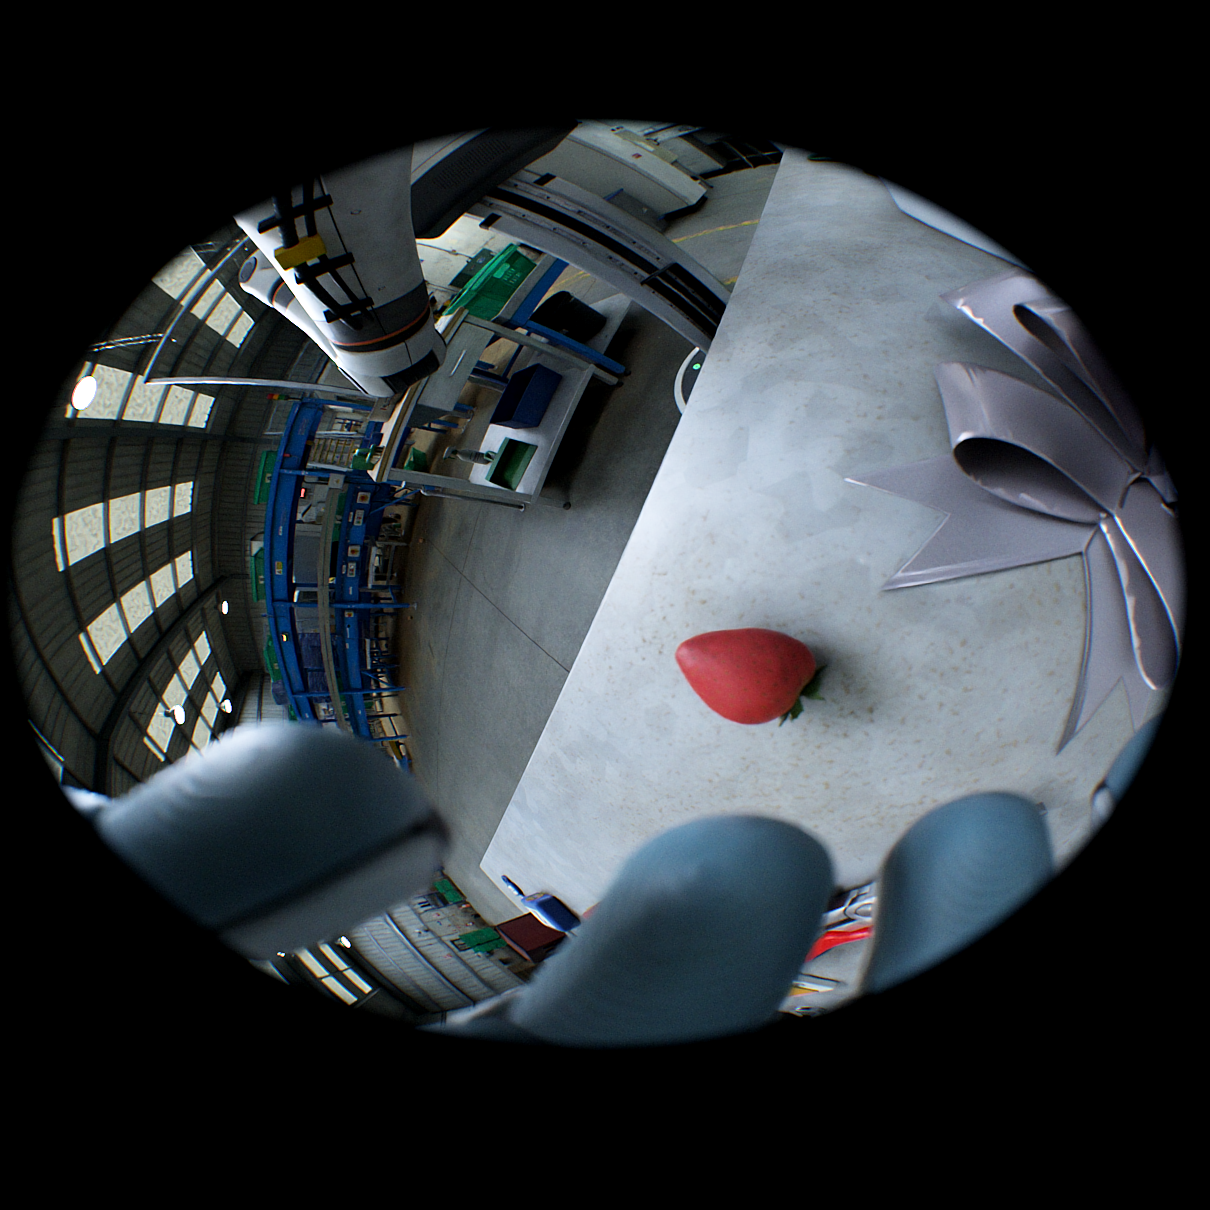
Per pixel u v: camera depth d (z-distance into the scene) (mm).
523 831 154
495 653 1874
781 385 64
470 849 2928
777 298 55
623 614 103
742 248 597
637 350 1135
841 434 55
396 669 4416
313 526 3150
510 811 164
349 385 4700
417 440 4433
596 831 107
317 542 2852
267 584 2185
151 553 2842
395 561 4400
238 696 6951
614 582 107
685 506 88
